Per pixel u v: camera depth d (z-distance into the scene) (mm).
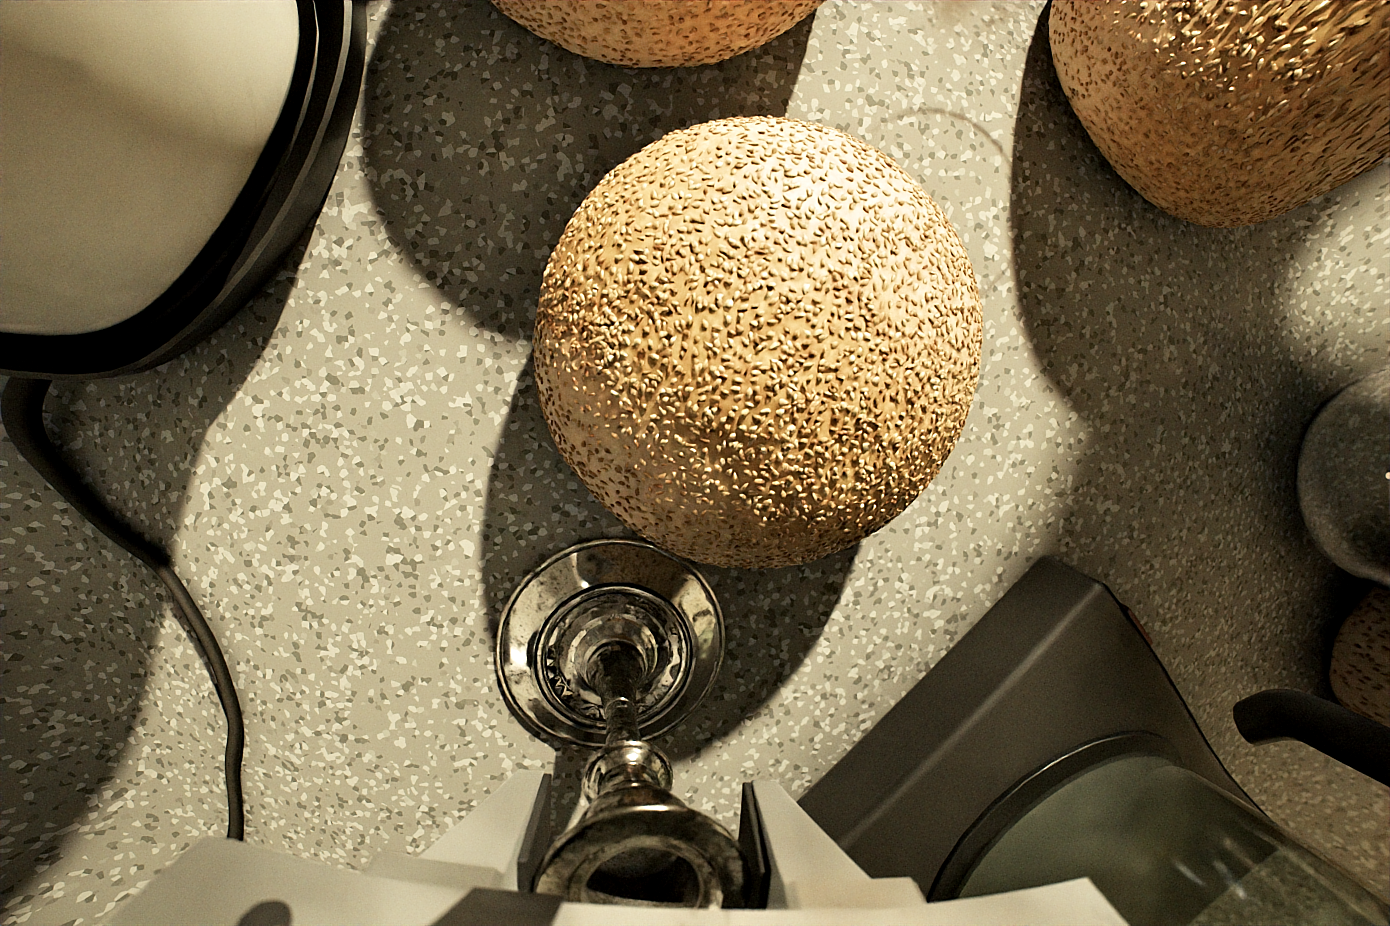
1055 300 243
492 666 237
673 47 178
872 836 233
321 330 208
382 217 204
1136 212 242
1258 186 194
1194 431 264
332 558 221
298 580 221
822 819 246
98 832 225
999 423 249
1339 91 177
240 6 135
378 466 218
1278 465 278
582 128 209
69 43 110
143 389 200
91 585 208
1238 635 293
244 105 144
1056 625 231
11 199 114
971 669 245
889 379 167
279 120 165
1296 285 262
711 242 158
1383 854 333
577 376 173
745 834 150
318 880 86
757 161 161
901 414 171
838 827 238
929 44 219
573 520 231
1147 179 213
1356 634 292
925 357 170
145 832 228
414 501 222
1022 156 231
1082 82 206
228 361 204
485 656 236
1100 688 237
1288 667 305
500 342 217
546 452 226
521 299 215
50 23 108
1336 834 329
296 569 220
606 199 170
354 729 233
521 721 242
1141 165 209
